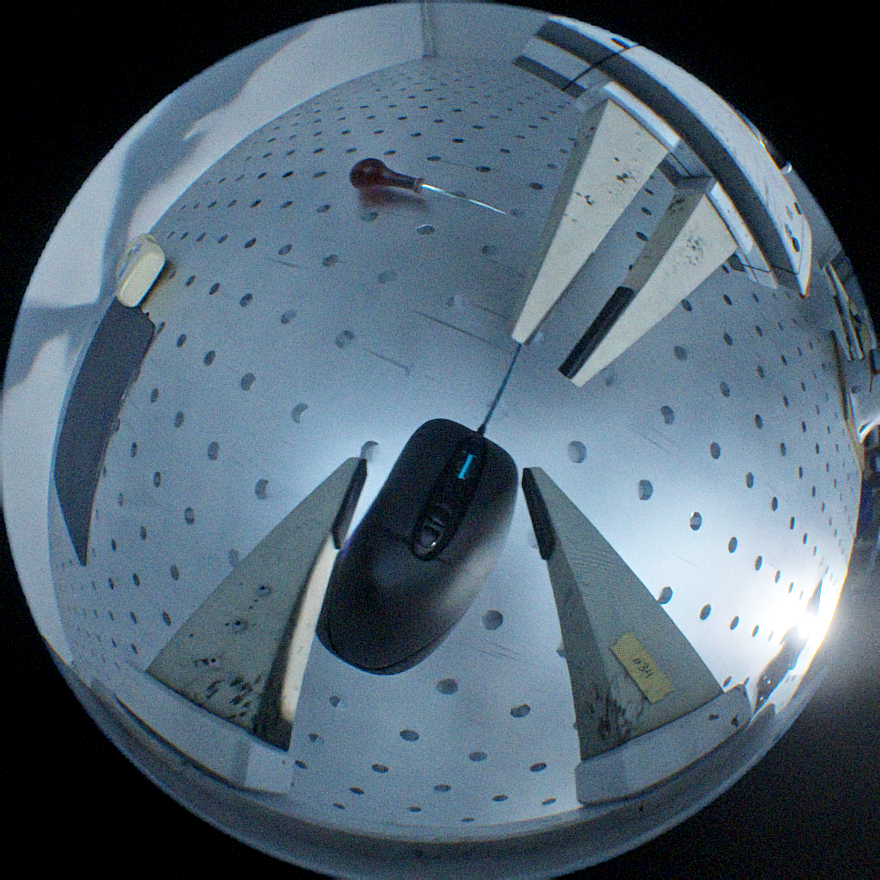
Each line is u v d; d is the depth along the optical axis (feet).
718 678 0.457
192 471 0.597
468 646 0.526
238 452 0.600
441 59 1.141
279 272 0.671
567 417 0.588
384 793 0.447
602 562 0.201
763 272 0.205
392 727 0.495
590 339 0.264
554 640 0.521
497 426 0.590
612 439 0.578
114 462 0.614
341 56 0.716
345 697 0.510
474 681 0.513
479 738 0.485
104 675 0.455
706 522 0.541
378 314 0.635
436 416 0.596
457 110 0.824
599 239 0.209
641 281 0.233
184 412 0.622
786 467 0.543
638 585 0.178
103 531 0.579
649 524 0.549
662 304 0.237
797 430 0.557
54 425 0.645
